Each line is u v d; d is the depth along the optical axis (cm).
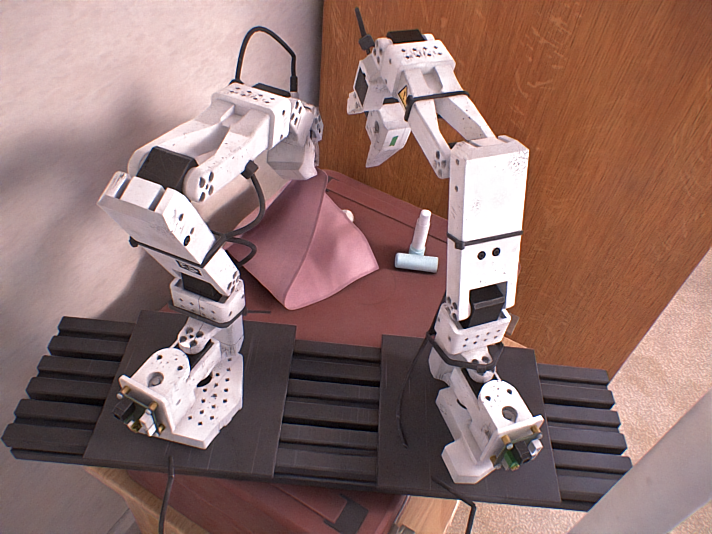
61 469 79.7
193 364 49.1
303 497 53.2
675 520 16.7
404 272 73.5
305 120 50.8
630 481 17.5
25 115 52.2
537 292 97.4
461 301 46.3
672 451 15.6
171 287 48.5
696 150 71.0
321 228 76.3
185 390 48.7
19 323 61.9
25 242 58.1
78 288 67.6
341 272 70.7
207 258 40.9
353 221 76.8
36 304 62.9
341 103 93.8
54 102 54.2
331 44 88.0
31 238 58.5
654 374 143.7
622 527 18.1
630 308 90.0
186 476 58.1
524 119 79.7
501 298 47.4
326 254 72.0
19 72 49.9
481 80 79.4
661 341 151.0
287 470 51.8
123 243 71.2
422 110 46.8
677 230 78.4
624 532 18.2
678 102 68.7
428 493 53.7
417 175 95.0
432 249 76.7
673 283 83.6
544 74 74.6
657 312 88.0
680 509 16.2
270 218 73.1
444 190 94.1
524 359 60.4
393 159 95.5
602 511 19.0
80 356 57.7
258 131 43.3
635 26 66.1
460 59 79.1
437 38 78.9
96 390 54.3
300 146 52.3
